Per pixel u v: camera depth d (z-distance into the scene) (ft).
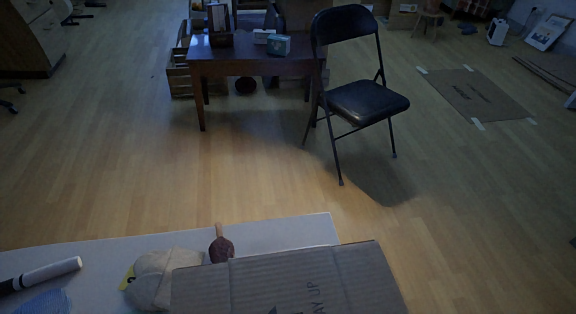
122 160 6.115
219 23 6.046
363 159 6.474
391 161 6.471
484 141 7.116
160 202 5.430
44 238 4.773
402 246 5.033
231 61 5.881
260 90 8.203
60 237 4.802
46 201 5.289
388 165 6.381
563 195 5.998
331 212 5.452
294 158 6.395
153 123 6.994
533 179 6.289
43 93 7.700
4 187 5.475
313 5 7.079
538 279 4.676
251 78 7.806
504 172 6.399
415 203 5.692
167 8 12.378
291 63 6.105
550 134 7.482
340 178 5.840
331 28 5.416
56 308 1.729
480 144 7.028
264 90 8.213
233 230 2.201
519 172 6.422
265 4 10.135
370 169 6.271
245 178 5.931
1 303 1.780
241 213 5.345
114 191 5.547
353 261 1.479
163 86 8.119
